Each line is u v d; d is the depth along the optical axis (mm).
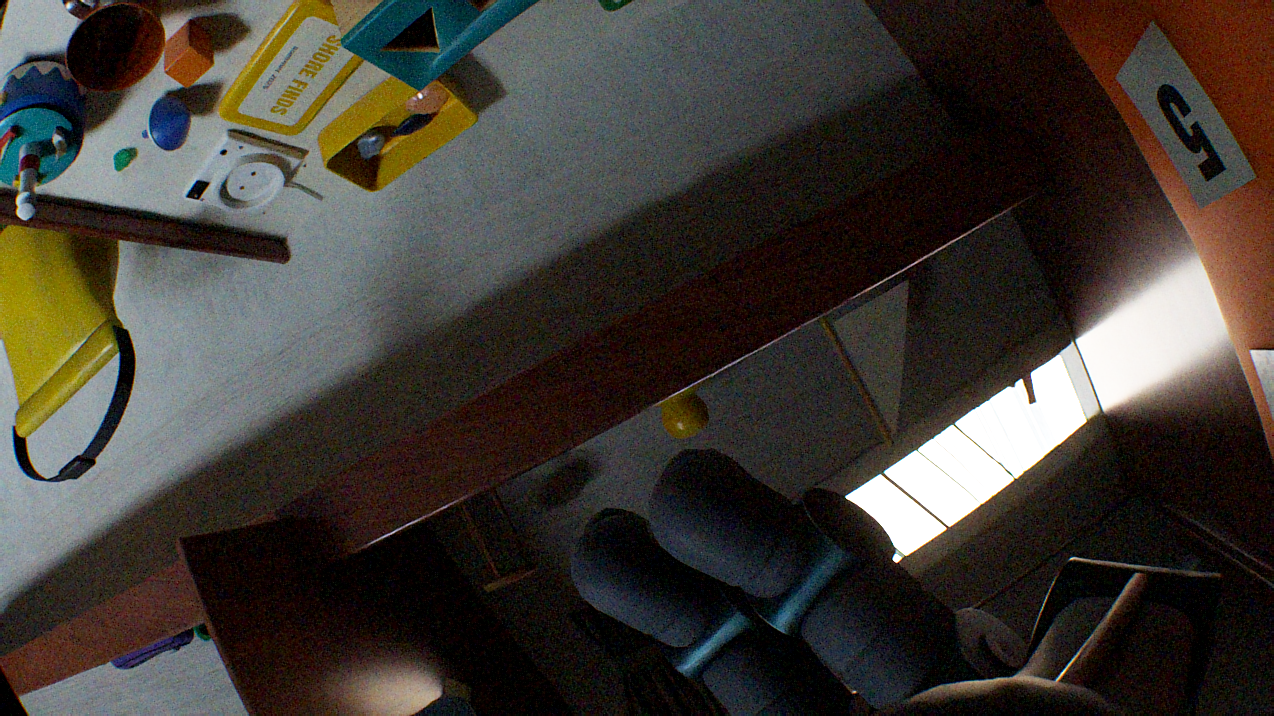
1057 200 486
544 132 693
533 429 505
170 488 701
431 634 598
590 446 678
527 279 697
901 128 666
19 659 503
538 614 695
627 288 685
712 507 70
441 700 551
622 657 638
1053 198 494
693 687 639
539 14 593
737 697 75
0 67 249
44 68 278
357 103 568
